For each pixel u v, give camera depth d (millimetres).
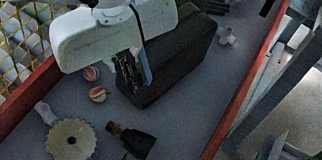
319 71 2376
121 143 759
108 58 477
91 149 685
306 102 2161
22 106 708
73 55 426
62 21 413
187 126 826
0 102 932
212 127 840
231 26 1088
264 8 946
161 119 822
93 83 840
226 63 984
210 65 965
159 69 696
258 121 1559
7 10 2067
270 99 1405
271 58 2115
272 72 2042
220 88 922
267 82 1982
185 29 765
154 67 688
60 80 825
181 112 847
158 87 759
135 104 799
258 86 1947
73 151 672
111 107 811
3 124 660
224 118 770
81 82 834
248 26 1108
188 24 777
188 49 756
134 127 792
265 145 1628
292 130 1995
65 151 667
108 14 430
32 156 684
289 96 2159
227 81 943
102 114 793
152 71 687
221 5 1127
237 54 1016
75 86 822
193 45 766
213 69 958
